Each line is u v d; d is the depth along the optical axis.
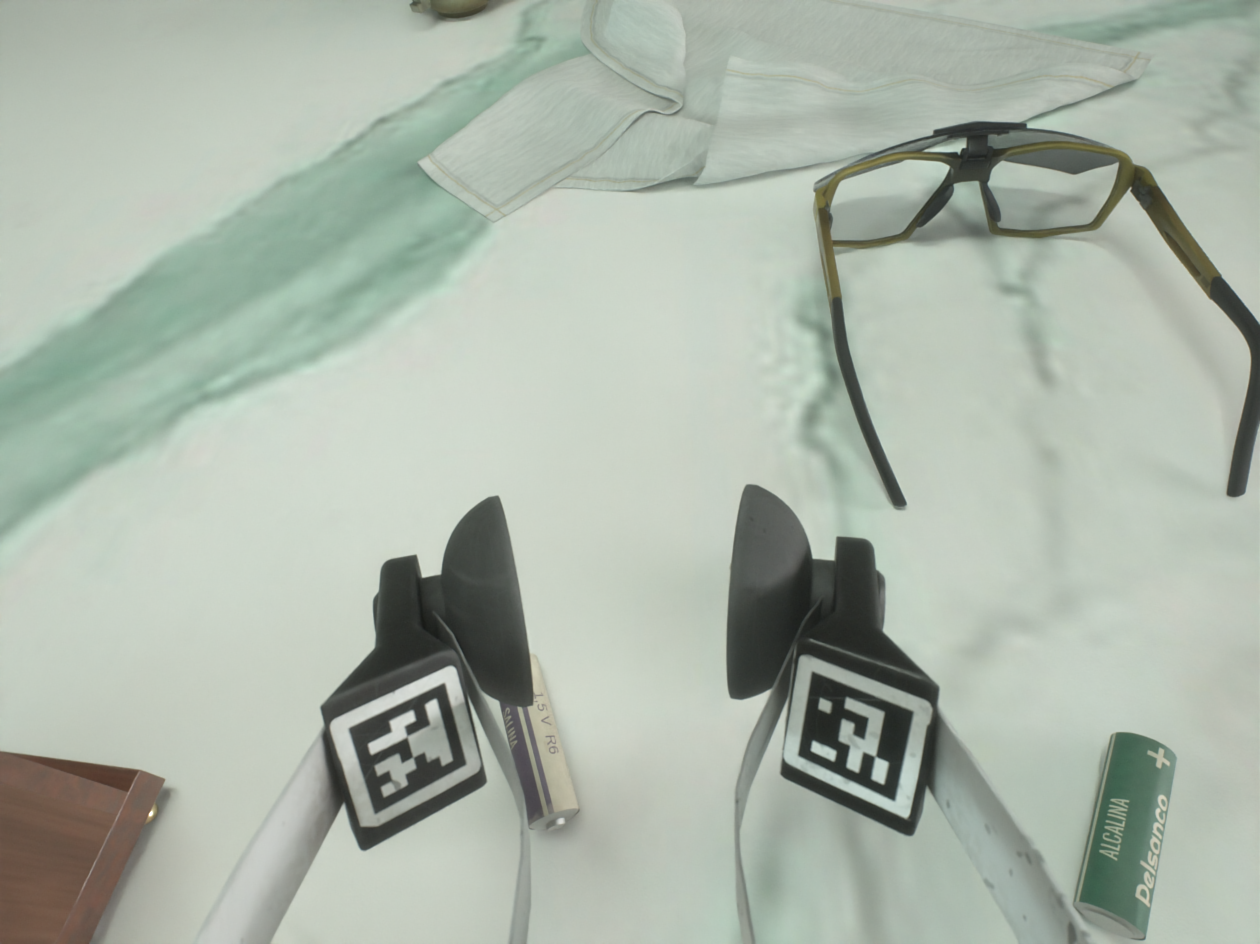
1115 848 0.175
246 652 0.244
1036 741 0.204
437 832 0.204
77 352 0.348
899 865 0.189
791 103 0.410
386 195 0.408
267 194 0.420
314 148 0.448
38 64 0.569
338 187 0.418
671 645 0.231
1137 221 0.336
